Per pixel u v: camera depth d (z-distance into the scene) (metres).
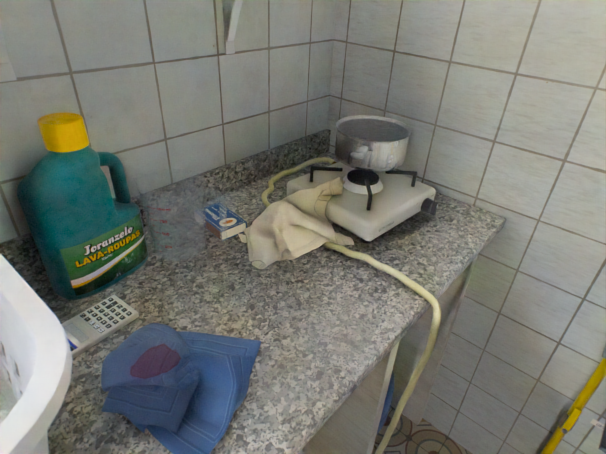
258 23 0.923
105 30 0.693
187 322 0.664
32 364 0.341
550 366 1.093
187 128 0.889
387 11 1.009
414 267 0.820
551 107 0.861
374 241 0.889
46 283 0.722
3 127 0.639
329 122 1.259
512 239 1.025
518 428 1.241
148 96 0.794
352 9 1.067
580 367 1.040
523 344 1.119
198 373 0.541
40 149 0.689
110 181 0.804
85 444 0.495
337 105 1.215
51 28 0.636
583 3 0.766
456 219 0.988
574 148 0.863
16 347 0.364
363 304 0.722
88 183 0.621
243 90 0.965
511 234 1.021
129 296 0.706
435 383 1.396
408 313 0.710
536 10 0.815
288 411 0.543
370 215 0.853
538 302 1.045
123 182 0.709
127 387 0.511
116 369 0.513
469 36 0.911
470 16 0.895
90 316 0.652
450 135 1.025
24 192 0.589
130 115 0.782
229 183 1.023
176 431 0.507
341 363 0.613
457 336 1.256
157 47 0.770
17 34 0.608
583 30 0.781
